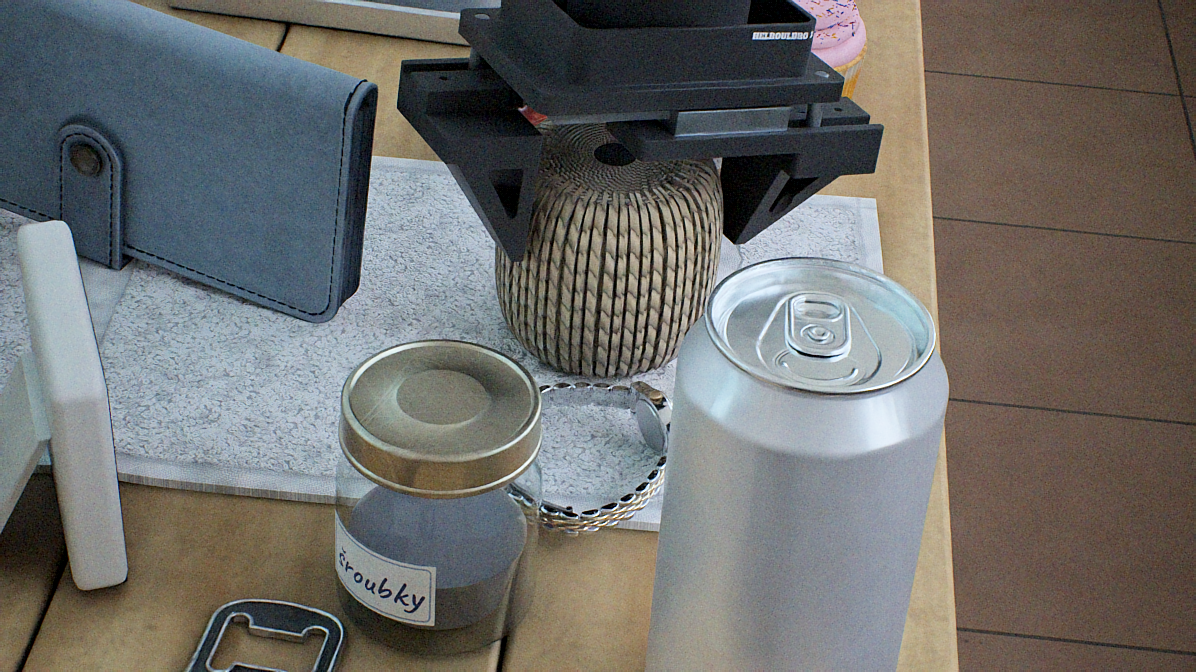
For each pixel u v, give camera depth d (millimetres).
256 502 721
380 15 963
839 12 903
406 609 656
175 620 675
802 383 525
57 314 649
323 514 718
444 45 967
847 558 548
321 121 743
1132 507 1934
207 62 748
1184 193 2352
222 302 801
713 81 706
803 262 567
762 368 537
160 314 792
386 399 647
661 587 584
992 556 1872
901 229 873
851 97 934
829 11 901
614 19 698
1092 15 2661
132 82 764
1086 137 2432
